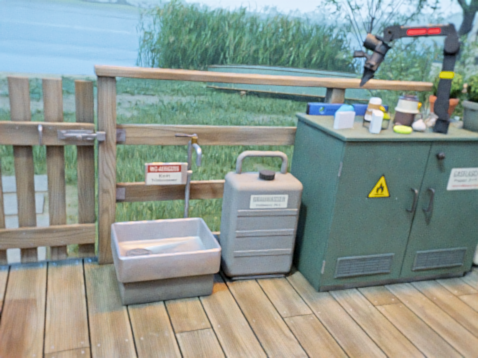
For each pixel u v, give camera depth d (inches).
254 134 89.10
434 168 82.98
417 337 75.92
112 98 77.25
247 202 80.46
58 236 82.43
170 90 421.22
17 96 73.47
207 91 419.16
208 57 546.89
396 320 79.63
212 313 76.14
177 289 78.03
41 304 74.54
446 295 88.87
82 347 66.40
